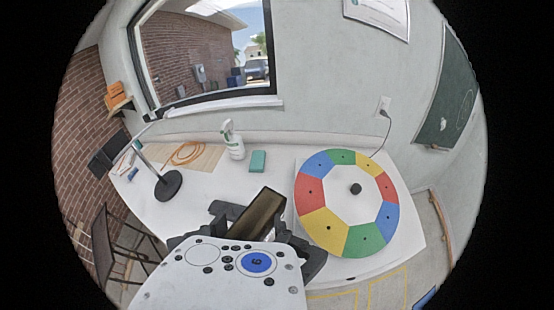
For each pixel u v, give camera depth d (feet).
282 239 0.296
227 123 1.437
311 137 1.875
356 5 0.465
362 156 1.150
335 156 1.204
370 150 1.730
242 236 0.392
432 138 1.116
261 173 1.623
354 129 1.683
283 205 0.522
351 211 0.730
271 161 1.779
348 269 0.471
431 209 1.708
